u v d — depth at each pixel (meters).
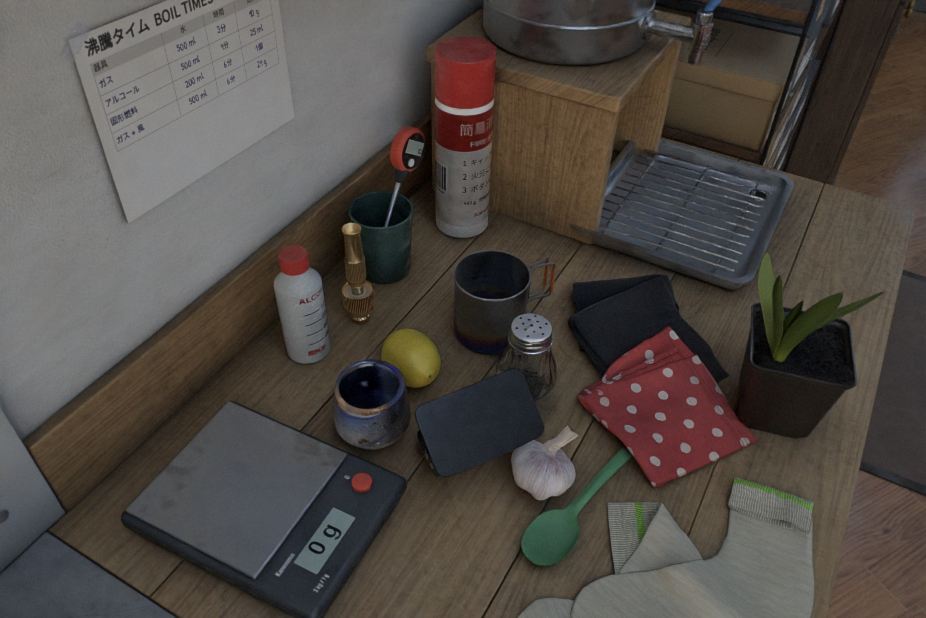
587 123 0.840
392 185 0.953
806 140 2.292
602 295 0.842
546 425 0.734
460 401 0.664
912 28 3.547
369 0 0.800
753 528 0.654
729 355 0.808
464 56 0.799
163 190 0.635
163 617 0.590
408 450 0.710
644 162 1.075
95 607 0.595
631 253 0.917
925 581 1.535
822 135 2.260
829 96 2.185
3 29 0.477
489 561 0.630
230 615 0.593
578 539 0.646
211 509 0.631
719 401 0.747
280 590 0.586
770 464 0.706
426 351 0.733
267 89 0.705
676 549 0.623
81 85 0.538
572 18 0.811
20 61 0.493
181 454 0.671
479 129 0.844
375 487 0.655
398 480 0.661
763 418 0.719
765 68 1.354
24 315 0.563
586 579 0.620
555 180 0.907
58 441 0.617
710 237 0.951
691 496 0.680
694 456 0.704
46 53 0.507
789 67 1.359
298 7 0.708
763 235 0.925
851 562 1.562
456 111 0.826
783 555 0.636
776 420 0.716
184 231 0.679
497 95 0.877
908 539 1.603
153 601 0.603
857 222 0.986
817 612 0.603
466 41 0.825
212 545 0.608
